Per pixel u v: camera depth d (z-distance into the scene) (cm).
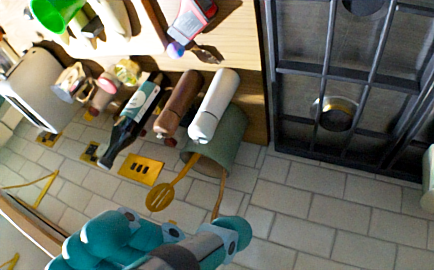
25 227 49.6
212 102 46.9
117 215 12.9
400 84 34.6
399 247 47.5
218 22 42.0
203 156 65.7
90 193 76.7
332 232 53.9
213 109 46.4
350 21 33.2
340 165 60.8
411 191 53.3
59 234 50.7
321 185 60.8
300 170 64.5
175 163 75.4
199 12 36.7
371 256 48.5
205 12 37.1
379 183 56.8
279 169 66.2
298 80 48.0
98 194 76.0
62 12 36.7
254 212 61.4
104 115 96.0
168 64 57.3
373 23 31.7
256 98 55.6
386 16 27.0
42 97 71.4
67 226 71.8
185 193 69.0
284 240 55.9
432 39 28.6
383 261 47.1
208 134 44.8
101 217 12.1
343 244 51.8
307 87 48.5
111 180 77.5
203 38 46.6
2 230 78.1
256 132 67.3
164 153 78.4
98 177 79.6
